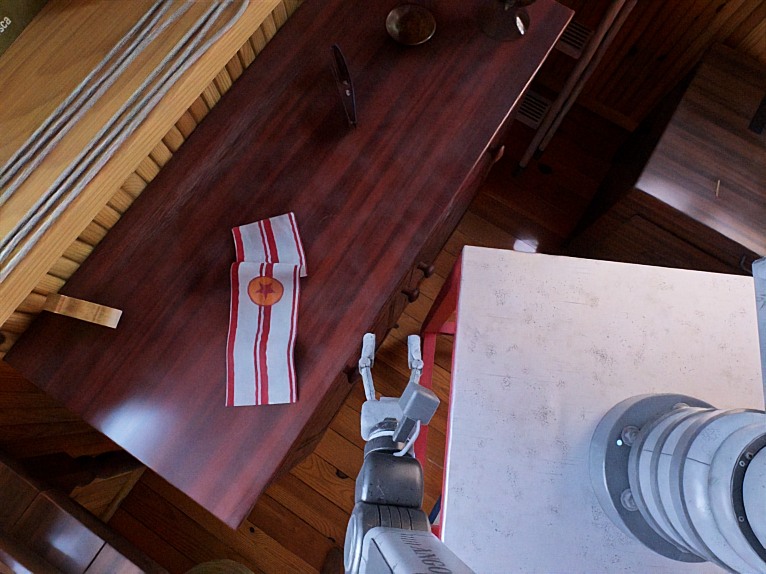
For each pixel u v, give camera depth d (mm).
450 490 625
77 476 832
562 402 655
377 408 439
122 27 372
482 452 637
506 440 641
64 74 361
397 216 721
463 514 618
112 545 660
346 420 1412
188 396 650
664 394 616
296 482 1367
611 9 1112
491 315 685
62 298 633
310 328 676
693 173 1080
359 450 1392
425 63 791
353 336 674
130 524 1333
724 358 674
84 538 658
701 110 1122
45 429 853
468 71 788
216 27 374
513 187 1612
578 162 1639
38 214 328
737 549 424
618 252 1341
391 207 725
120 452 1012
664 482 500
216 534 1330
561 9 823
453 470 631
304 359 665
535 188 1612
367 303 687
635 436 589
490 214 1585
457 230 1569
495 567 602
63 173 336
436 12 817
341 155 746
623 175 1288
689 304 693
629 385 662
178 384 654
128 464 1019
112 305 681
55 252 341
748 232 1045
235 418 644
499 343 674
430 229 717
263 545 1325
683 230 1115
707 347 677
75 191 333
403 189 733
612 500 582
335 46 733
